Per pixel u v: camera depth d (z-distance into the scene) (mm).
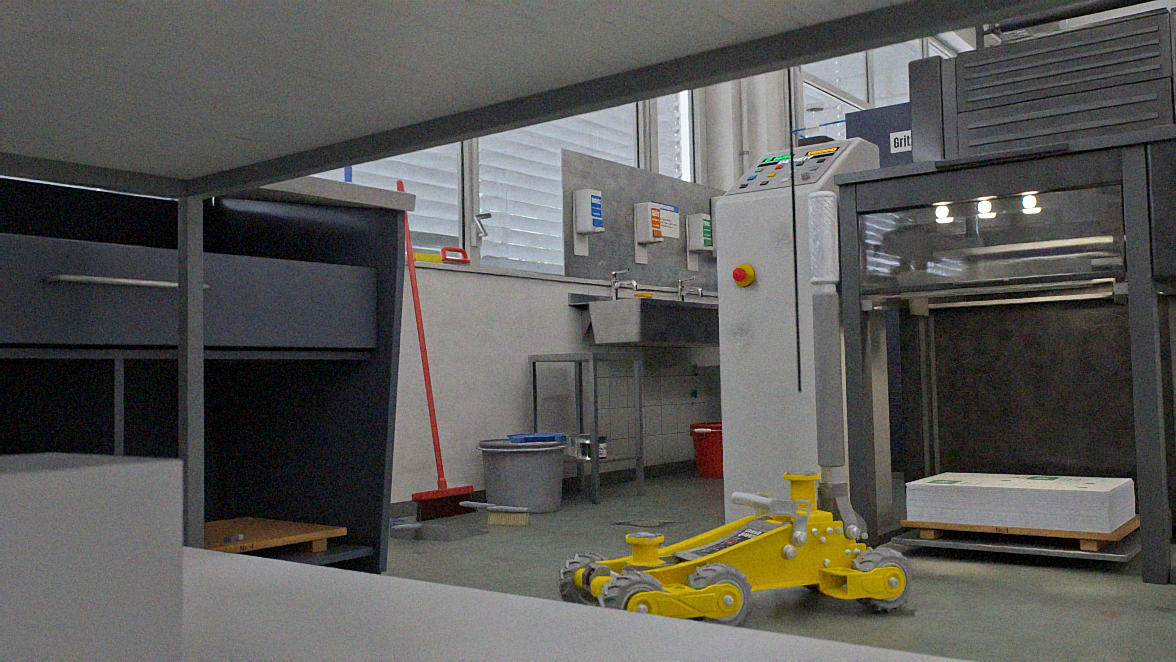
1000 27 3899
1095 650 1837
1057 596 2280
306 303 2284
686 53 1178
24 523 785
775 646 1042
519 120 1344
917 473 3331
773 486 3020
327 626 1173
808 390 2962
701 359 5671
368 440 2461
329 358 2367
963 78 3608
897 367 5199
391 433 2433
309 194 2188
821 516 2206
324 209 2582
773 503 2149
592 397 4183
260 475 2710
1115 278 2646
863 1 1027
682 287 5435
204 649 1083
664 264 5430
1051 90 3433
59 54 1131
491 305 4341
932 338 3314
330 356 2370
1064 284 2499
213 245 2843
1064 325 3078
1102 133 3318
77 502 817
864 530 2270
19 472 785
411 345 3968
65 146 1556
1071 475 3055
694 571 2086
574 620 1175
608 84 1255
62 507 807
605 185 5041
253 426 2734
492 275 4356
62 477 809
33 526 790
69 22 1034
